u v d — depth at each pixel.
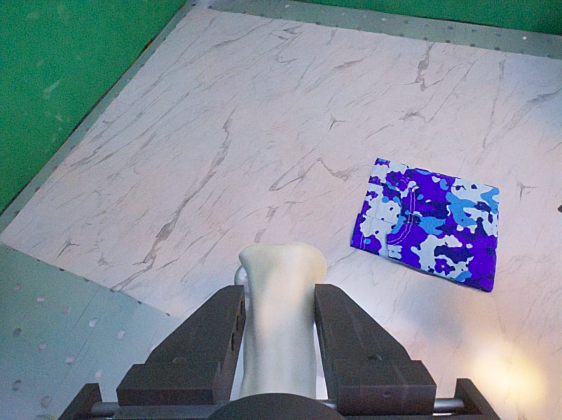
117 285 0.450
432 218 0.455
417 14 0.708
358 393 0.103
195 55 0.698
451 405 0.108
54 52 0.543
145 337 0.414
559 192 0.470
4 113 0.491
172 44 0.725
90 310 0.437
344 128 0.562
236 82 0.644
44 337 0.424
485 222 0.442
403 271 0.429
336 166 0.523
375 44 0.670
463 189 0.471
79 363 0.405
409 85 0.603
